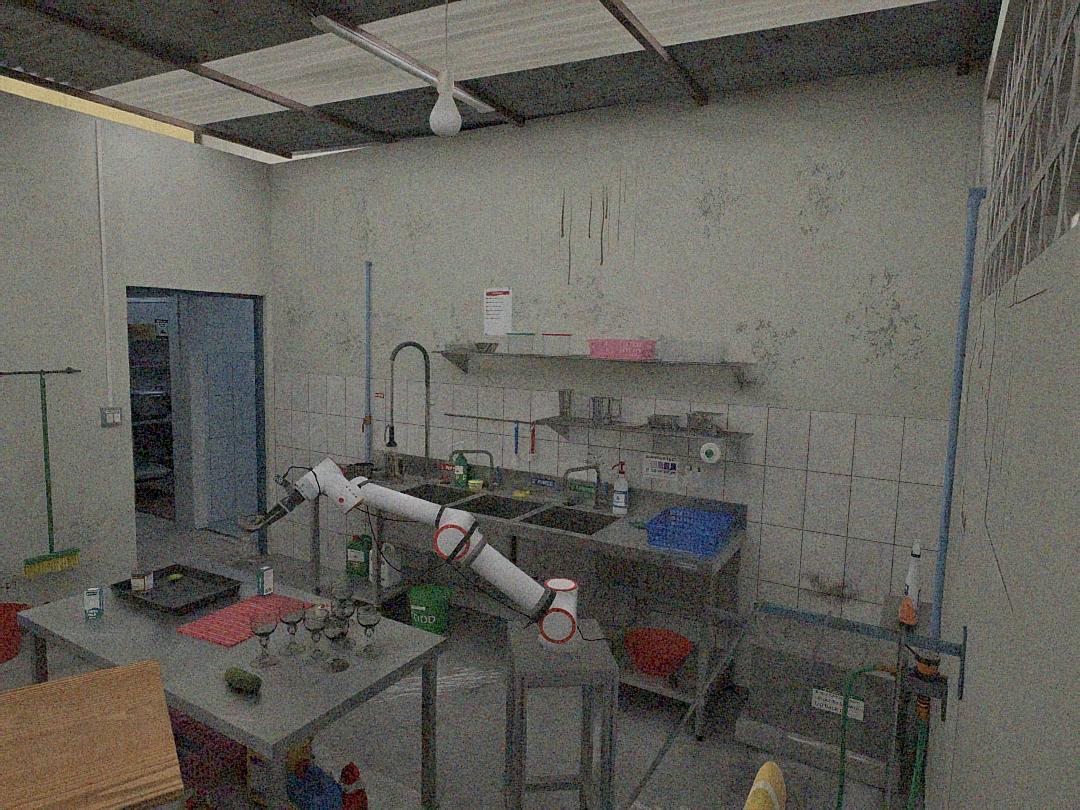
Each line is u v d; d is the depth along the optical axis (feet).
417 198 14.310
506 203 13.158
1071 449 1.888
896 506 9.999
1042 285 2.644
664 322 11.668
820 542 10.599
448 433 14.354
